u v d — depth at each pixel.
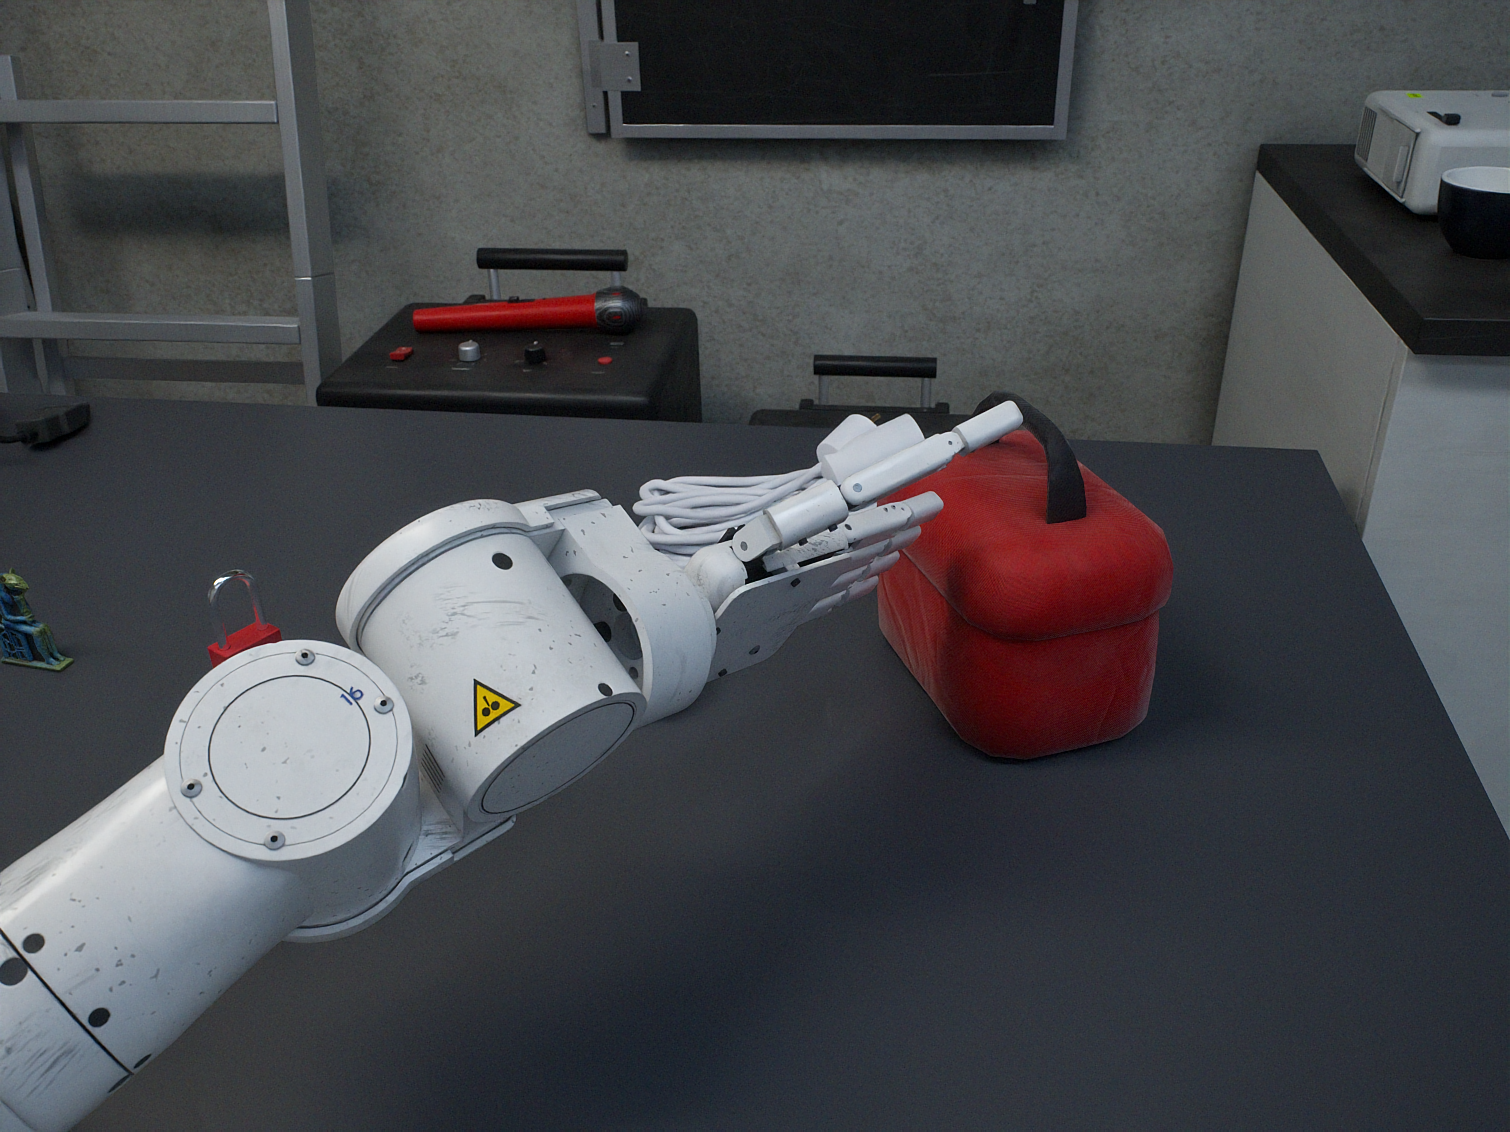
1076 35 1.397
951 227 1.513
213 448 1.114
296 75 1.374
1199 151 1.439
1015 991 0.584
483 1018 0.577
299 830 0.414
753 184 1.517
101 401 1.211
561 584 0.495
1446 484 1.017
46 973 0.383
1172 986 0.584
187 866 0.405
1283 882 0.639
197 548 0.960
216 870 0.406
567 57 1.472
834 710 0.770
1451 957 0.595
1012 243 1.513
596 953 0.609
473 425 1.144
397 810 0.436
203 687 0.432
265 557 0.946
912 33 1.384
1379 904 0.625
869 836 0.674
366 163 1.561
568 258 1.474
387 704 0.438
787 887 0.644
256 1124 0.533
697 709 0.773
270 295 1.661
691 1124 0.528
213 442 1.125
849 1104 0.535
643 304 1.486
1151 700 0.771
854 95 1.422
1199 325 1.533
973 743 0.724
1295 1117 0.525
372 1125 0.531
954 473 0.741
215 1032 0.574
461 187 1.561
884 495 0.548
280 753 0.425
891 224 1.520
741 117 1.448
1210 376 1.562
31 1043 0.378
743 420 1.665
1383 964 0.593
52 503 1.029
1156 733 0.744
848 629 0.845
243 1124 0.533
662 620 0.507
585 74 1.467
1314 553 0.917
